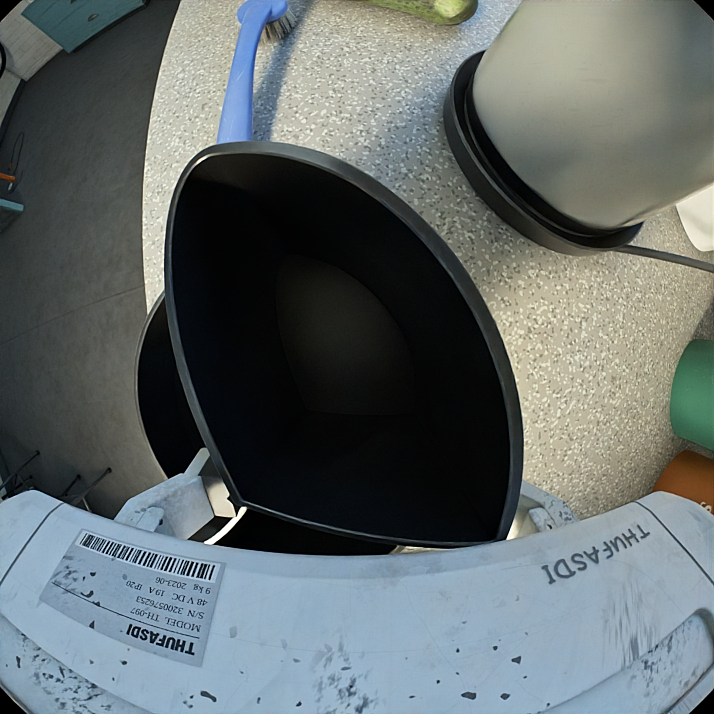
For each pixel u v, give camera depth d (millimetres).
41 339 1110
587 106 75
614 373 187
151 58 939
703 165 52
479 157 155
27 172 997
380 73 166
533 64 81
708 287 177
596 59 54
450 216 178
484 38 158
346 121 171
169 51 159
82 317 1096
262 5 124
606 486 197
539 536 52
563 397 189
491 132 137
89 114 971
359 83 167
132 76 951
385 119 171
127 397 1131
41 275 1074
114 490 1186
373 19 158
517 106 107
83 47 870
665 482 187
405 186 176
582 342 185
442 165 174
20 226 1039
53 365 1123
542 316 184
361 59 164
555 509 66
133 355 1111
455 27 157
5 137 935
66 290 1083
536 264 180
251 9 124
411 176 175
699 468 158
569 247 161
